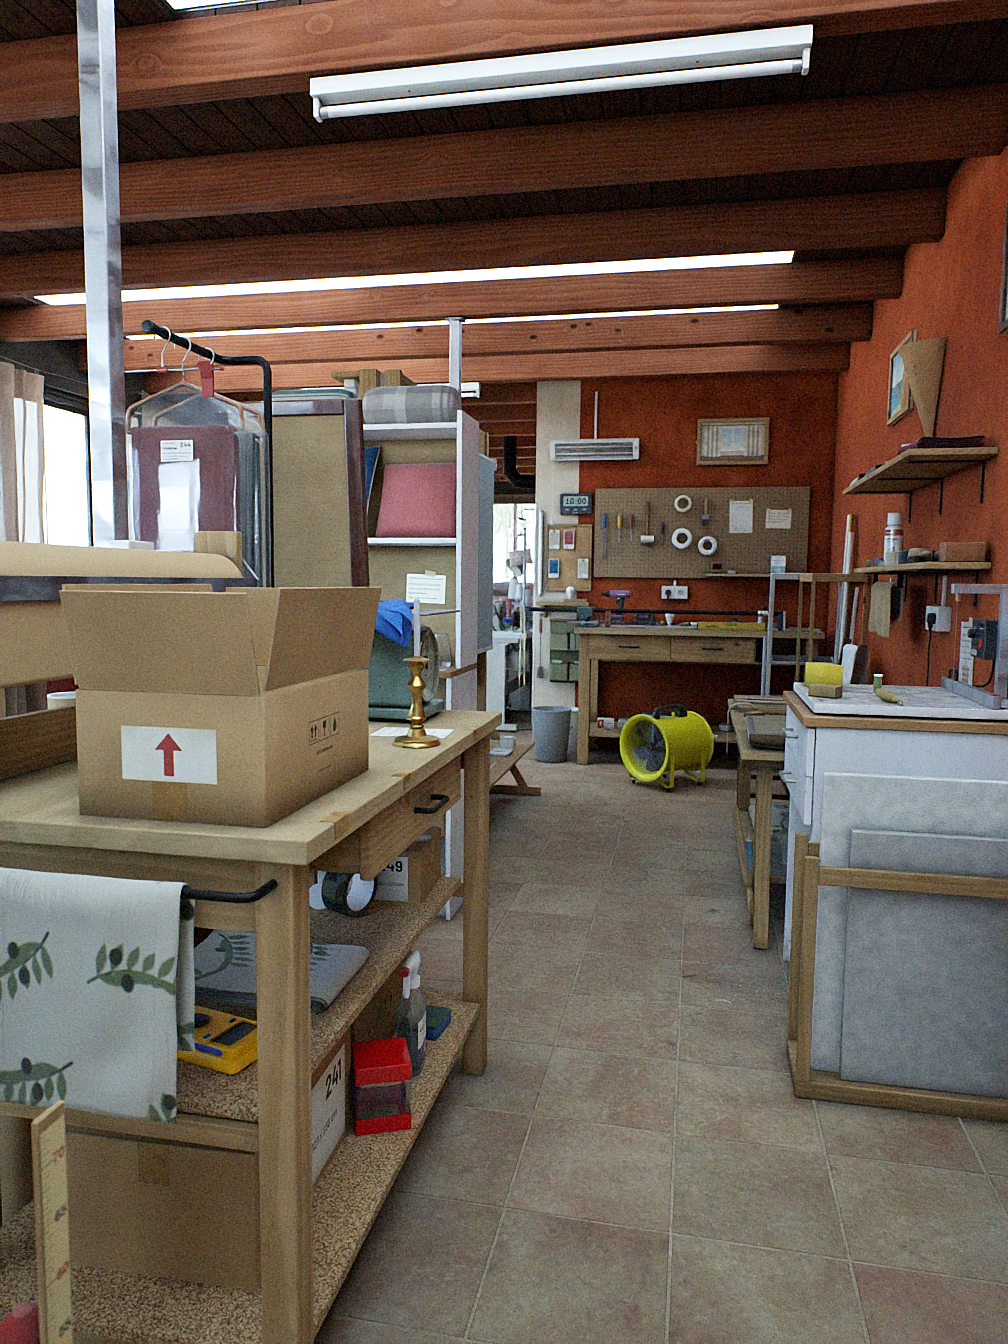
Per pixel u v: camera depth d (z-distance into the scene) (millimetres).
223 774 1125
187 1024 1103
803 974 2056
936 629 3152
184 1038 1105
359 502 2331
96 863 1162
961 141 2689
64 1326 751
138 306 4825
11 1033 1105
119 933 1063
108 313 1760
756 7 2114
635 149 2877
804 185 3361
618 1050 2288
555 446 6203
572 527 6327
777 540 6049
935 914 2012
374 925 1825
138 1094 1076
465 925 2136
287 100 2808
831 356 5488
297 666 1182
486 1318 1452
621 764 5882
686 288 4256
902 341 3917
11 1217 1516
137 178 3226
